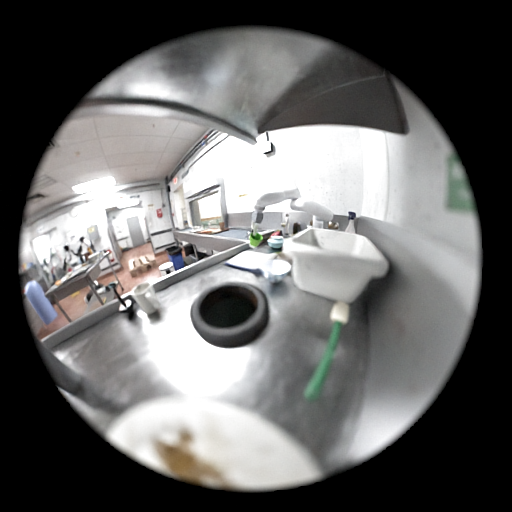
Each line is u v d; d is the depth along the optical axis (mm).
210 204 4887
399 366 56
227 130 265
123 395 74
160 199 3244
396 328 105
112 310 275
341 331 230
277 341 243
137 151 1180
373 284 281
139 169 1830
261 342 245
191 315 293
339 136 538
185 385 143
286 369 179
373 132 216
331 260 255
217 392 140
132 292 287
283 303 360
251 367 190
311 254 286
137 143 982
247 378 169
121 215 4735
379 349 126
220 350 228
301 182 936
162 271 1699
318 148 698
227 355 217
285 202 1120
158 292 429
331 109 144
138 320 279
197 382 154
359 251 425
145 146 1162
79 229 1338
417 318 65
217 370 183
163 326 276
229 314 496
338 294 313
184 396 122
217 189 1562
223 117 221
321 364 165
